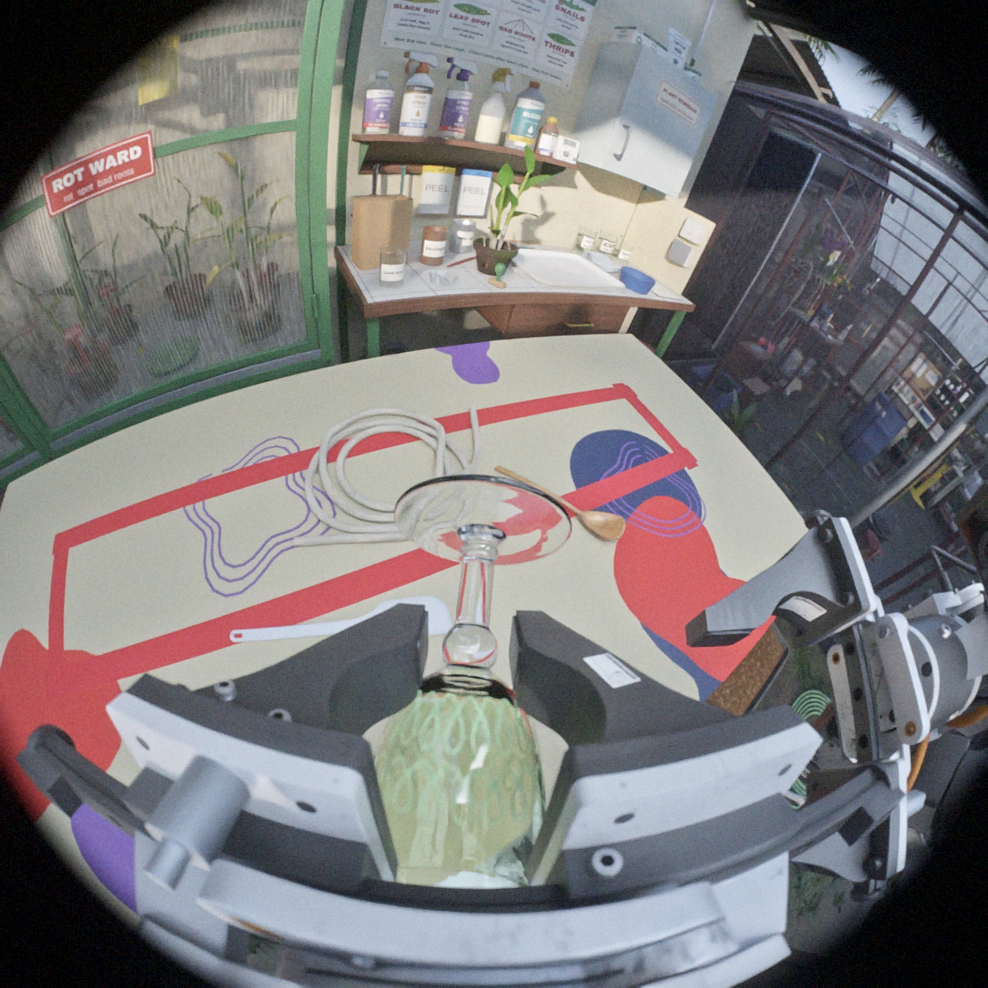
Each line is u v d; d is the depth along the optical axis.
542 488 0.518
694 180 1.223
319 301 0.592
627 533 0.520
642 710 0.059
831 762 0.162
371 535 0.424
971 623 0.058
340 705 0.063
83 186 0.166
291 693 0.055
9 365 0.233
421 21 0.398
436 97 0.626
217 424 0.481
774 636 1.338
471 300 0.814
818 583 0.103
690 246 1.112
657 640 0.426
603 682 0.069
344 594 0.385
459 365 0.677
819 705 1.148
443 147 0.776
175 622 0.306
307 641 0.344
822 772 0.076
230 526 0.395
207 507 0.400
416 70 0.497
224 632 0.320
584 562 0.476
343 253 0.865
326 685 0.060
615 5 0.415
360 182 0.767
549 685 0.081
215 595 0.341
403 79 0.544
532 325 0.991
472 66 0.525
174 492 0.397
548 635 0.091
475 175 0.868
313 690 0.058
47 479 0.325
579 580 0.459
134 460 0.404
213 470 0.434
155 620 0.297
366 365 0.627
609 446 0.626
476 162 0.859
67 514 0.314
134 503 0.367
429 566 0.429
